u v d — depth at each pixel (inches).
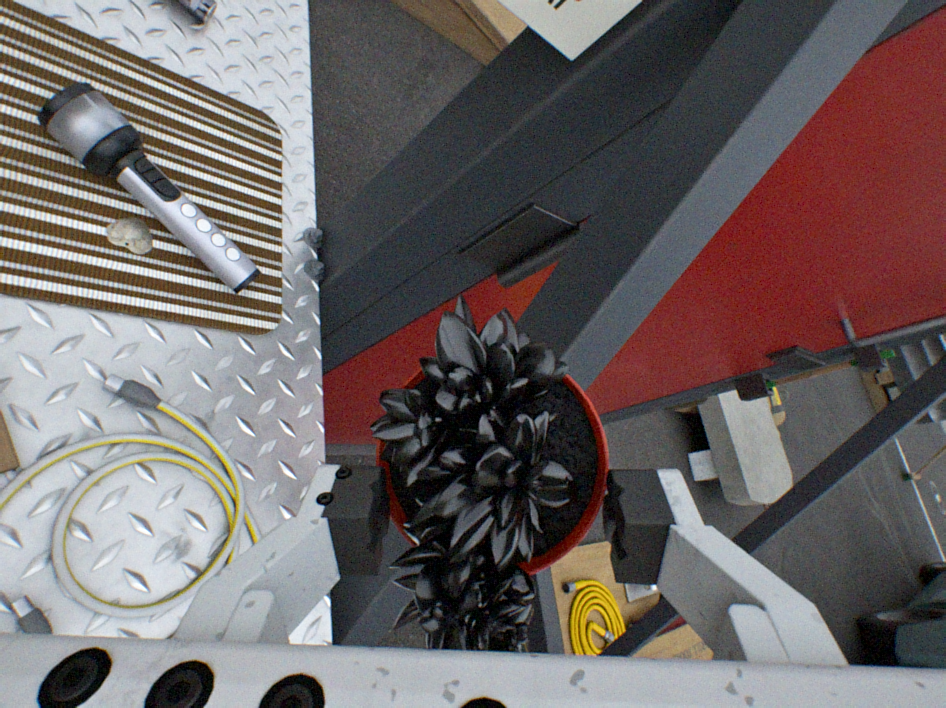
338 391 38.32
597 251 12.88
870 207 22.18
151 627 14.77
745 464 104.36
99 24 19.69
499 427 4.31
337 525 4.17
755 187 19.67
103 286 16.68
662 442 106.20
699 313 32.01
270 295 20.52
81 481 14.81
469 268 22.56
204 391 17.83
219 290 19.20
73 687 2.70
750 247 24.36
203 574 15.83
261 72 24.18
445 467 4.07
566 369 4.68
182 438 16.90
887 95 15.82
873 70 14.79
